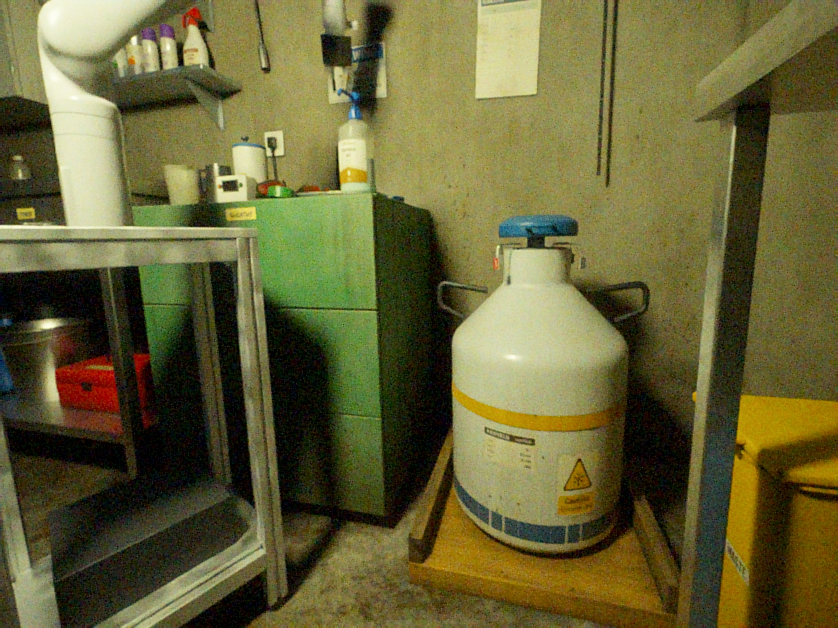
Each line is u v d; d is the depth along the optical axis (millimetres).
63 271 1912
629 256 1254
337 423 984
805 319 835
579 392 787
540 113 1259
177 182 1642
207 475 840
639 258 1247
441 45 1306
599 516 852
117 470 1334
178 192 1254
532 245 966
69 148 613
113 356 1103
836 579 446
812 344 814
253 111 1520
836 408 581
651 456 1328
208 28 1517
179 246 620
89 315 1911
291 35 1435
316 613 802
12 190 1087
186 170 1640
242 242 693
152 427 1198
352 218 891
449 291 1425
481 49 1271
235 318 1017
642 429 1322
